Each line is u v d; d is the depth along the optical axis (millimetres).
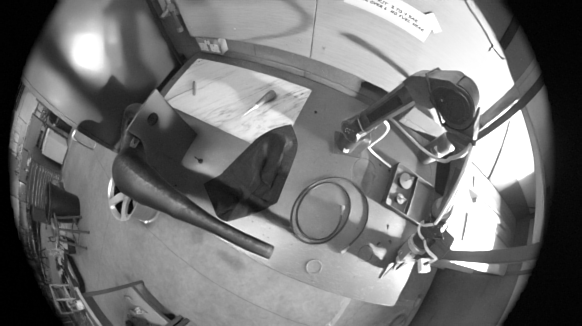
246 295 1093
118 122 532
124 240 1196
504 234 268
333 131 550
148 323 716
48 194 683
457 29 150
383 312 960
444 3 124
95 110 385
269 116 570
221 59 684
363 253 425
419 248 309
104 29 242
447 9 130
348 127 401
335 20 340
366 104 585
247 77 634
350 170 507
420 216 443
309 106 582
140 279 1068
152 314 782
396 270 395
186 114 590
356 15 298
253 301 1075
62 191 943
